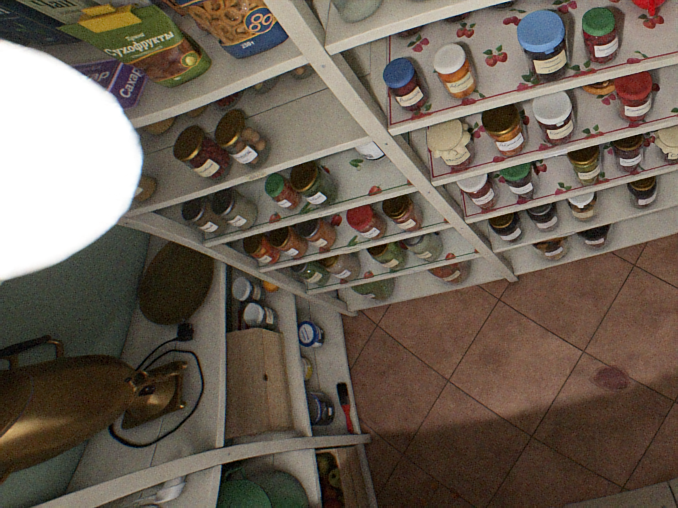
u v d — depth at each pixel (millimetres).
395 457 1756
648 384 1939
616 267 2157
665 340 2019
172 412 1004
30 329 954
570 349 2002
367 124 917
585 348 2006
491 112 1142
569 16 1085
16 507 900
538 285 2120
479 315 2057
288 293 1596
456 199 1477
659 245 2199
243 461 1307
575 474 1769
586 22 947
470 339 2010
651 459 1800
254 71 698
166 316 1133
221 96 700
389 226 1436
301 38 673
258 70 698
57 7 685
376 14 738
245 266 1292
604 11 959
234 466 1299
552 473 1768
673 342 2016
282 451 1203
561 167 1523
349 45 732
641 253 2185
